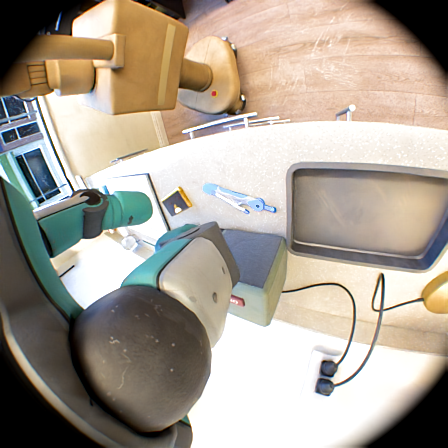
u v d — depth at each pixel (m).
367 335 0.245
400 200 0.137
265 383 0.237
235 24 0.579
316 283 0.295
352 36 0.378
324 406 0.157
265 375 0.252
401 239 0.155
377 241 0.180
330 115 0.690
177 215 0.416
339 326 0.290
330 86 0.597
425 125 0.410
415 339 0.181
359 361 0.213
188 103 0.828
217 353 0.314
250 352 0.305
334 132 0.148
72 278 0.626
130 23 0.194
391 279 0.193
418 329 0.192
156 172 0.361
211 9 0.548
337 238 0.217
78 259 0.781
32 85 0.166
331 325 0.299
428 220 0.121
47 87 0.204
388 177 0.135
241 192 0.271
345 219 0.195
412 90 0.368
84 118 0.740
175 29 0.285
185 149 0.278
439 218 0.110
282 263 0.240
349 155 0.153
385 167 0.116
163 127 1.326
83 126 0.752
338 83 0.566
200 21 0.625
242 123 0.457
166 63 0.359
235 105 0.804
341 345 0.259
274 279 0.199
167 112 1.218
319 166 0.157
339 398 0.168
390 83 0.417
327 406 0.155
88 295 0.519
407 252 0.156
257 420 0.174
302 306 0.364
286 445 0.123
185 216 0.399
